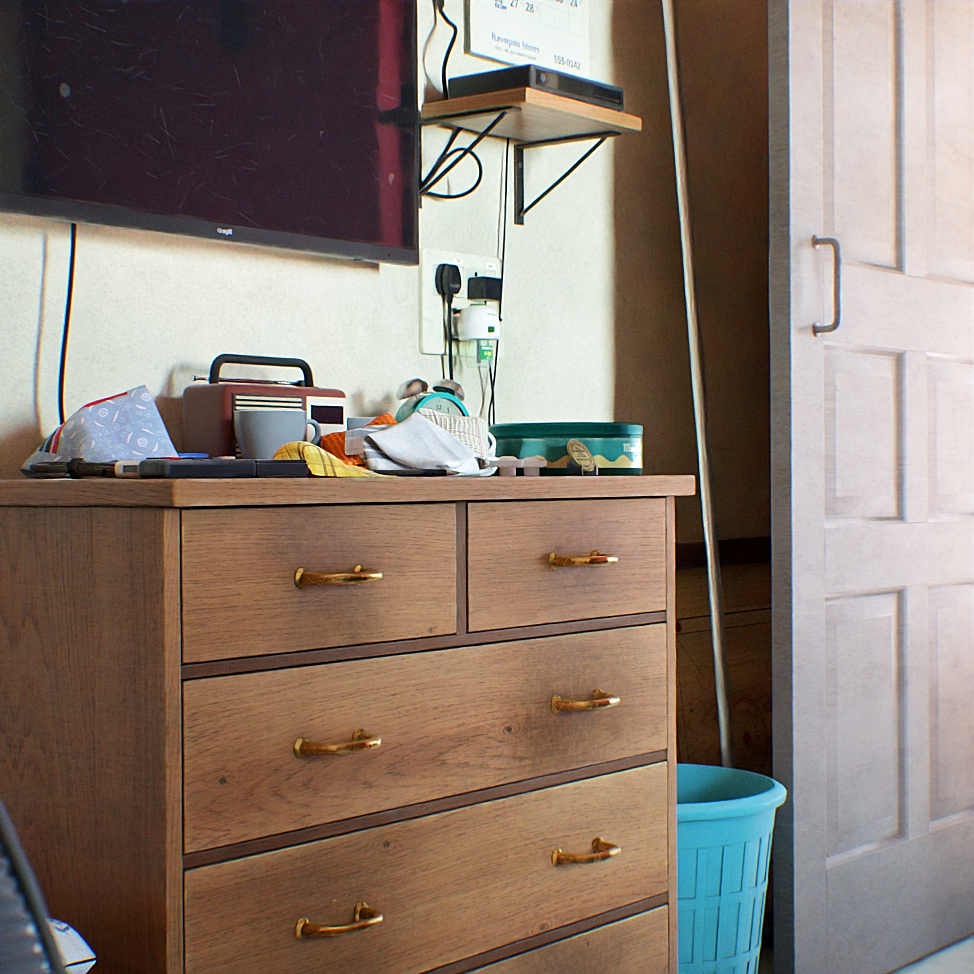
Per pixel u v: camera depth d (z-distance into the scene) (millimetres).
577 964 2212
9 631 1836
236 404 2207
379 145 2478
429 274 2672
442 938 2014
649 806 2334
